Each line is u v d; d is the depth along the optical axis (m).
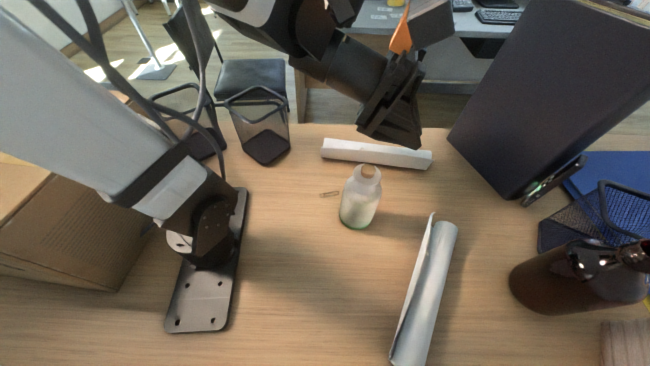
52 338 0.261
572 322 0.279
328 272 0.308
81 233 0.239
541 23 0.277
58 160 0.125
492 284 0.303
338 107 2.002
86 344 0.258
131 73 2.264
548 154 0.305
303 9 0.180
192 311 0.269
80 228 0.237
